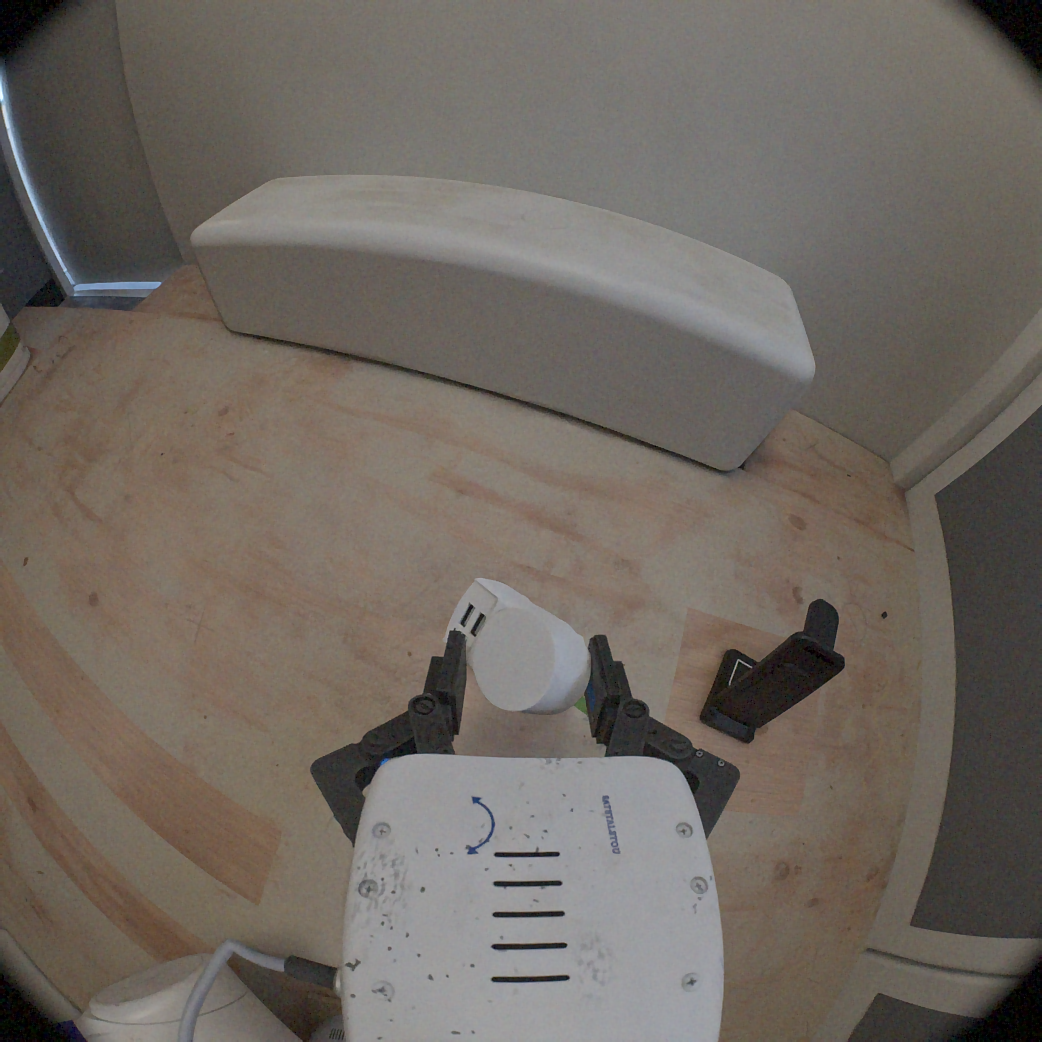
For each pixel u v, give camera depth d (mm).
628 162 430
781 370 390
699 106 321
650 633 466
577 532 518
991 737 254
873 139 237
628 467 571
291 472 520
